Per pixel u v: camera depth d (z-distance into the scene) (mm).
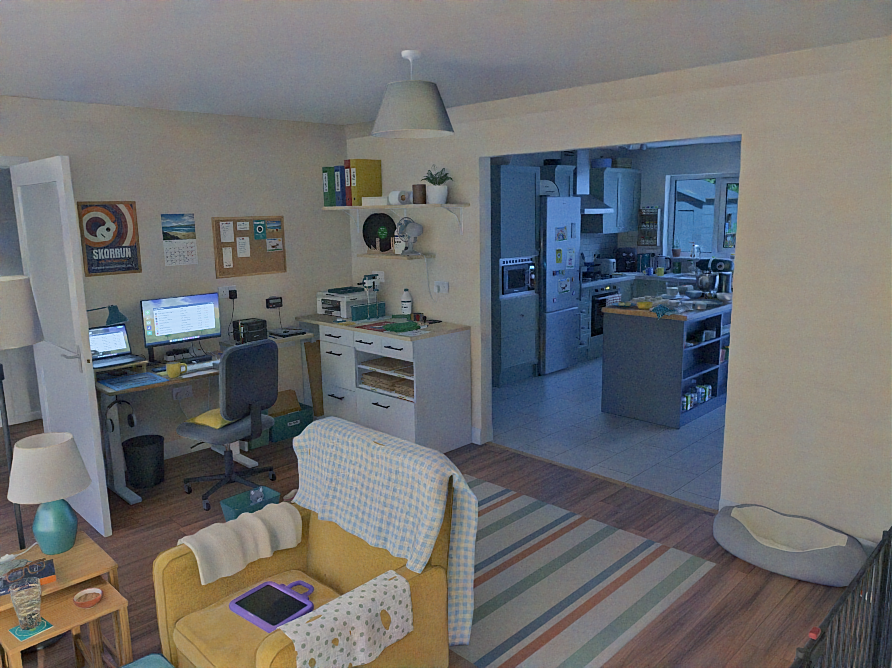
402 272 5435
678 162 8203
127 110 4381
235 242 5085
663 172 8355
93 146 4329
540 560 3391
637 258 8506
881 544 2002
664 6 2384
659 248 8524
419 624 2168
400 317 5253
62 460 2421
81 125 4266
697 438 5117
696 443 5011
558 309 7027
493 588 3150
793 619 2877
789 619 2878
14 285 2541
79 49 2841
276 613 2234
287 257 5430
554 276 6910
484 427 5078
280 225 5337
